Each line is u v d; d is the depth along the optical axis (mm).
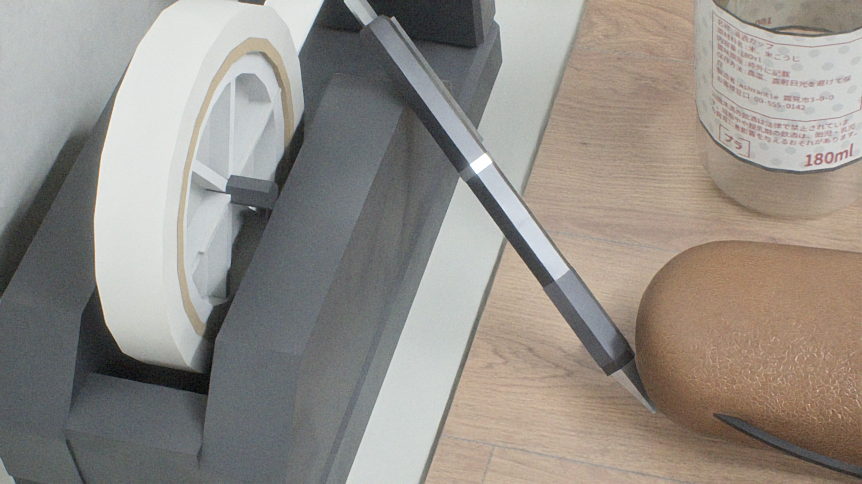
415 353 547
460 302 558
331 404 496
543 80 614
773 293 495
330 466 502
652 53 611
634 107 597
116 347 505
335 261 483
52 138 560
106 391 486
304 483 484
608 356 515
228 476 472
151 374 524
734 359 485
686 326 492
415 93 512
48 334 483
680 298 499
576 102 600
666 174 577
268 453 469
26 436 487
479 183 513
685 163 579
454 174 579
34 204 555
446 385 539
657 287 508
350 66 595
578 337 518
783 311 490
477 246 571
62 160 569
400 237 535
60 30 554
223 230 501
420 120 515
